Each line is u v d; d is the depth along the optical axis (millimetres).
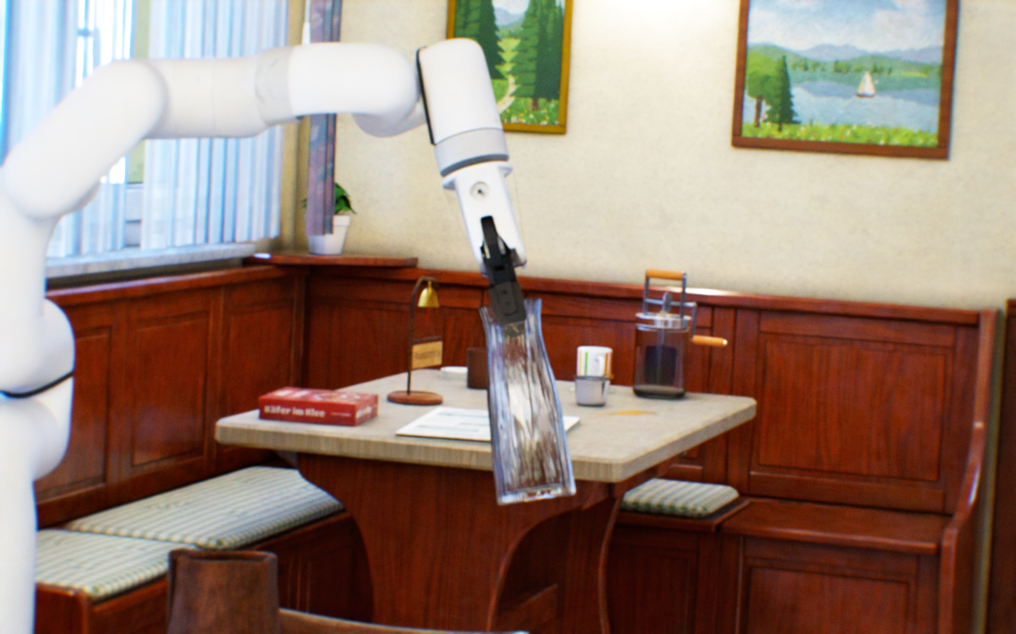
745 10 6718
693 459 6777
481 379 6053
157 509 5779
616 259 6875
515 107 6919
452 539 5302
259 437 5221
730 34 6751
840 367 6645
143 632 5208
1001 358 6597
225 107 2735
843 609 6247
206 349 6465
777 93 6712
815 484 6679
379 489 5342
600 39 6853
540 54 6890
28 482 2783
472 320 6926
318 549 6111
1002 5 6545
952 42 6569
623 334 6807
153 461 6215
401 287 6976
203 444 6488
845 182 6686
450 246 7008
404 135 7028
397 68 2691
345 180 7085
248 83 2729
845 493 6658
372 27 7036
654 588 6381
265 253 6830
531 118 6908
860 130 6655
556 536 6129
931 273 6636
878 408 6623
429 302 5748
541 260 6936
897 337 6596
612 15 6840
